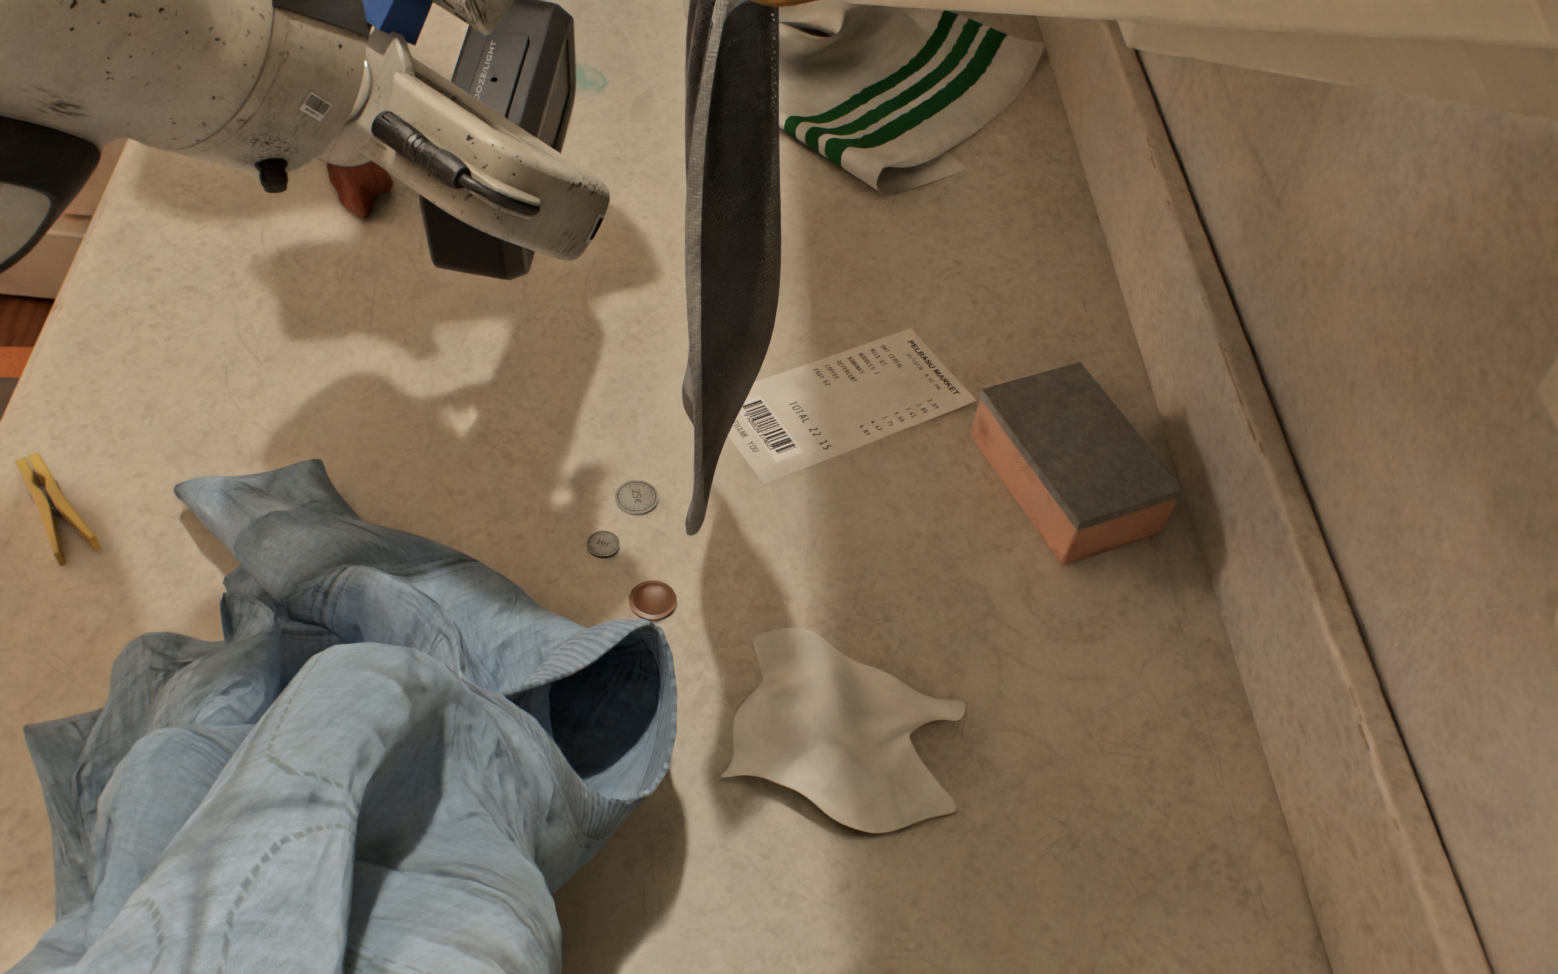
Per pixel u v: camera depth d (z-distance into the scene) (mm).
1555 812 486
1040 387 772
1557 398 430
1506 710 515
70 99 413
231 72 444
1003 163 977
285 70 459
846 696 661
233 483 674
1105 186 928
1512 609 513
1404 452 589
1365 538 619
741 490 753
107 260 825
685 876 603
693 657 678
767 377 812
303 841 316
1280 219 711
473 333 813
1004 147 990
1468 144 548
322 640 653
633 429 775
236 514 655
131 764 425
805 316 851
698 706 660
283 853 314
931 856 620
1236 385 715
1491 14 238
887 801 629
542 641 611
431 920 336
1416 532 578
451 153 494
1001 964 590
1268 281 723
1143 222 854
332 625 622
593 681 640
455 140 509
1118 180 902
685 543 725
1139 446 749
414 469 740
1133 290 869
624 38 1037
